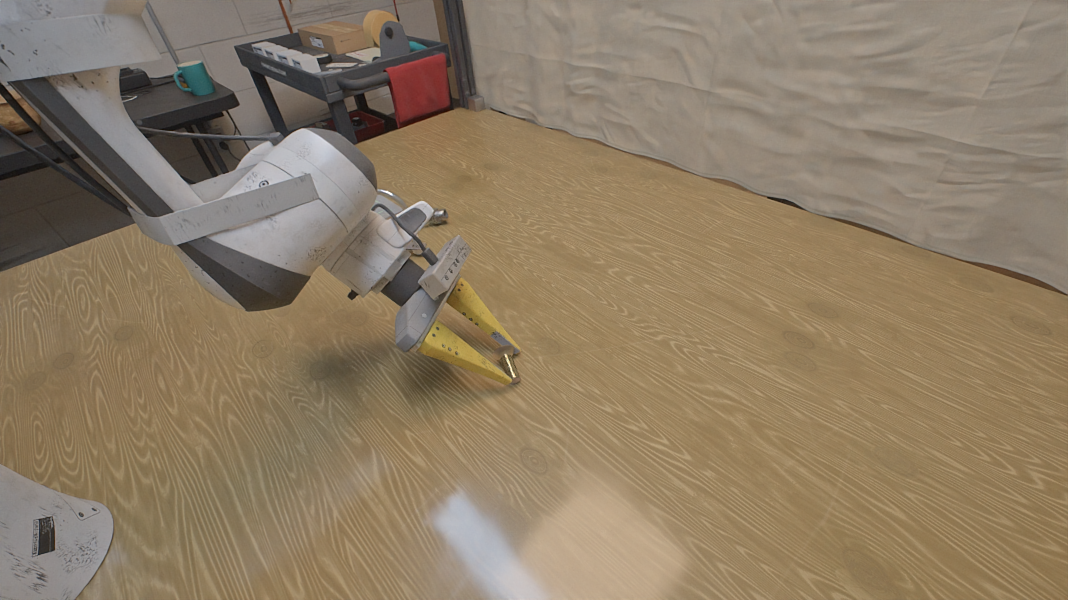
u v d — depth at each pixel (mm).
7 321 761
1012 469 462
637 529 444
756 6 760
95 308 772
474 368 548
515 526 454
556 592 408
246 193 357
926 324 618
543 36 1107
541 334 653
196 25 1891
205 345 684
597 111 1117
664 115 986
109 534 470
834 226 805
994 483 453
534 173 1042
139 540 468
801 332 622
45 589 408
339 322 702
